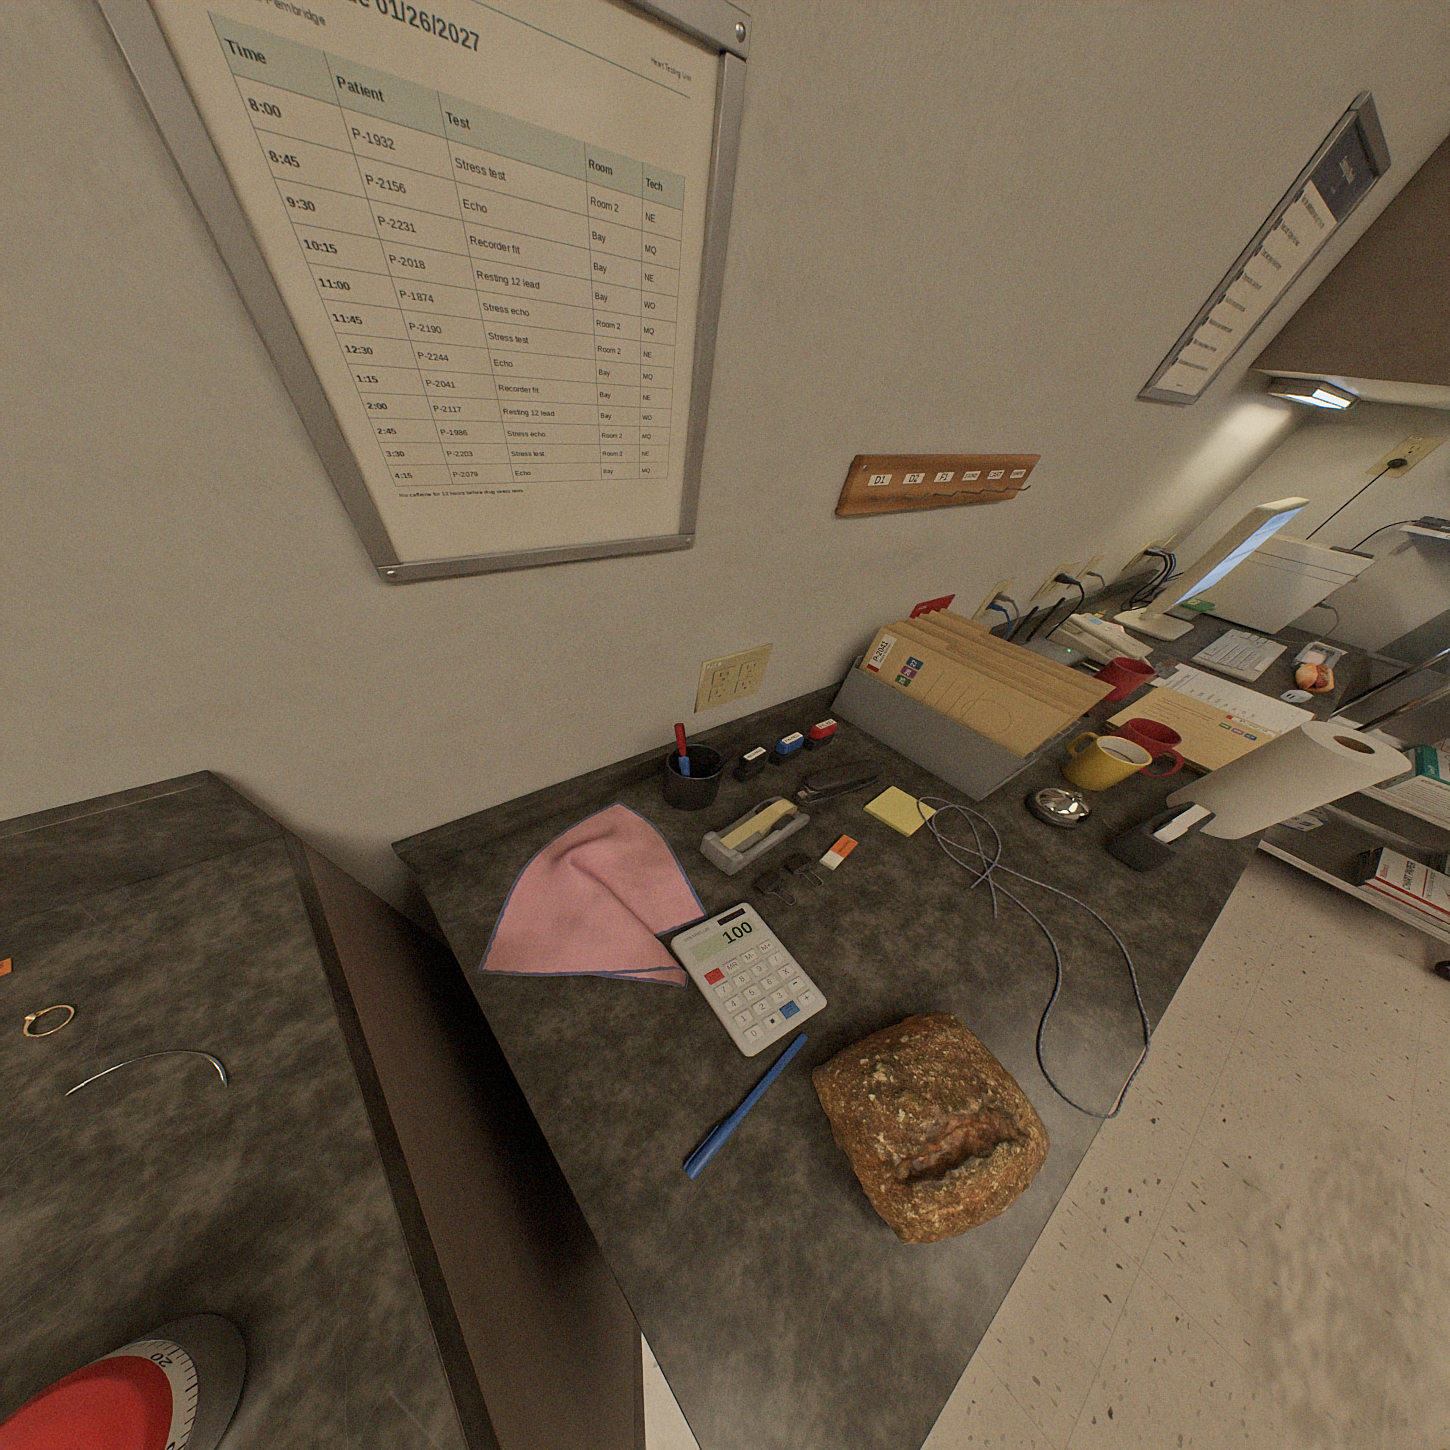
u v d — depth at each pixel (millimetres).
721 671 624
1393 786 1231
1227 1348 756
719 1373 305
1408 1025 1208
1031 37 294
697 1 207
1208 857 708
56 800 308
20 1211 233
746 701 740
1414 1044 1171
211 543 258
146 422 215
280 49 167
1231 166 469
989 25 278
